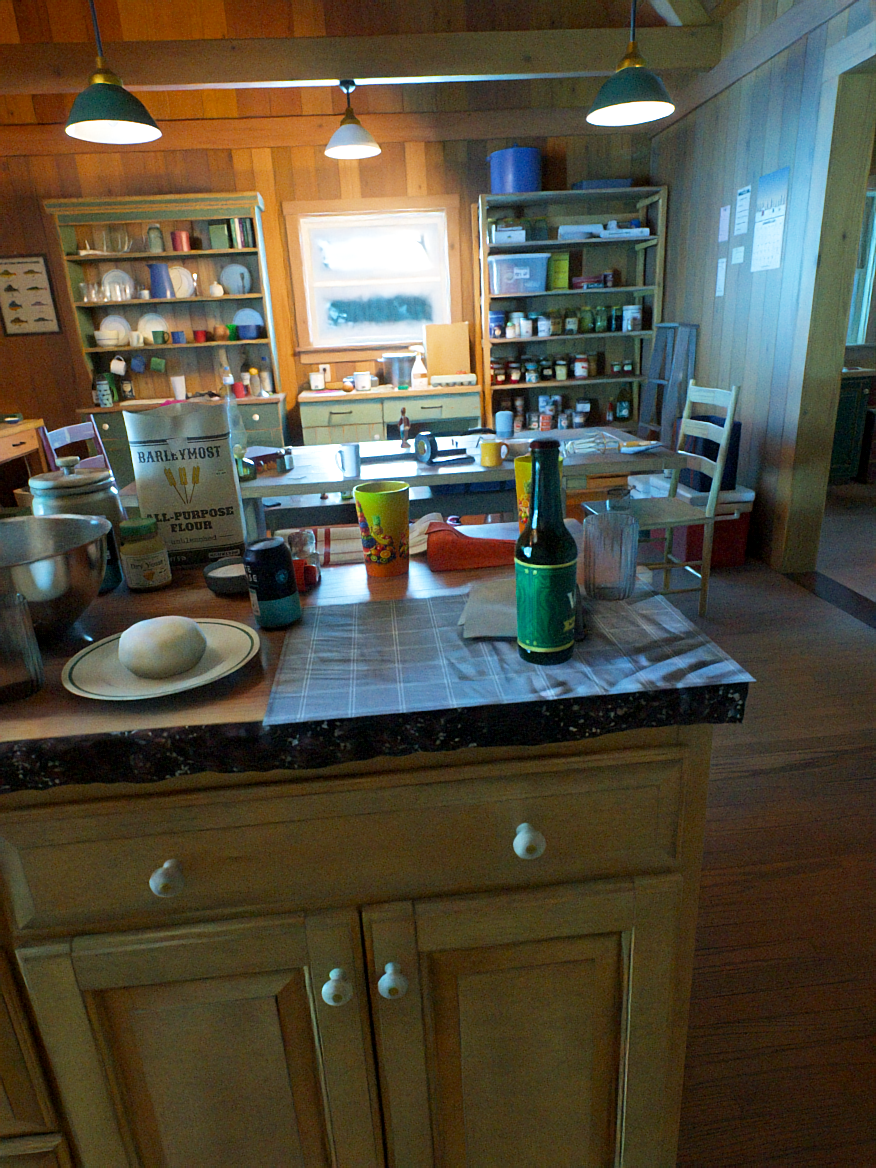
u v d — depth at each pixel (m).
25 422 4.478
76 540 0.992
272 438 4.901
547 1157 0.928
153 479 1.098
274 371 5.014
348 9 4.552
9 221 4.770
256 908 0.769
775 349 3.635
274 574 0.868
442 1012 0.838
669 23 4.043
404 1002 0.818
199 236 4.880
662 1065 0.889
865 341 5.506
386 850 0.748
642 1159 0.943
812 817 1.939
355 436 4.905
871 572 3.666
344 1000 0.771
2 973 0.766
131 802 0.713
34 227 4.793
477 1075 0.868
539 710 0.713
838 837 1.862
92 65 3.717
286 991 0.805
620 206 5.063
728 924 1.617
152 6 4.461
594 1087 0.898
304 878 0.750
